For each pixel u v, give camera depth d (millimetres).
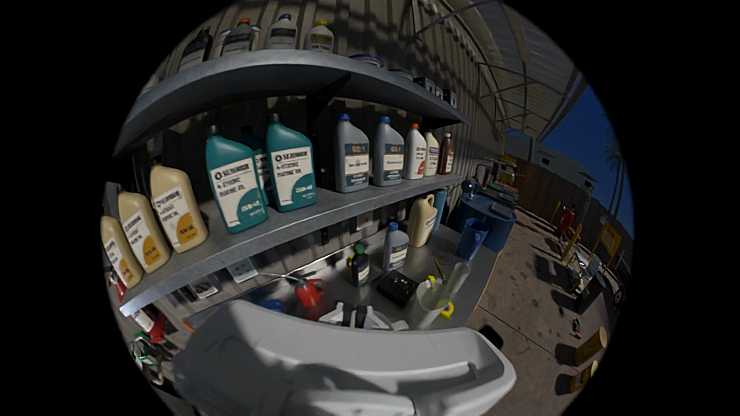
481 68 953
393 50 417
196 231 211
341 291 602
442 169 752
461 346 76
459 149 1274
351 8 184
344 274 680
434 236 939
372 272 694
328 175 604
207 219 350
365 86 322
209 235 259
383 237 915
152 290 89
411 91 314
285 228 286
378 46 388
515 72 579
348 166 409
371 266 726
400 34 377
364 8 199
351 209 378
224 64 70
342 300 566
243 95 213
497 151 2878
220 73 78
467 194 1359
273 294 558
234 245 226
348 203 391
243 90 187
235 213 248
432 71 631
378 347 77
